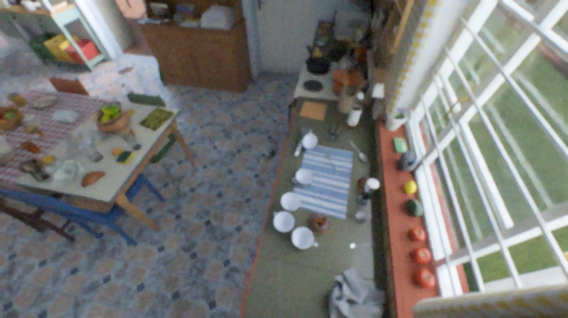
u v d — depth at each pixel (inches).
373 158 54.44
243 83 125.64
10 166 58.66
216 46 109.87
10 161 59.69
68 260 71.74
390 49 44.83
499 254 75.35
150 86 132.32
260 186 90.01
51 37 143.55
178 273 69.78
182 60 120.19
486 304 14.29
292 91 81.95
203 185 89.97
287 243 41.41
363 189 47.34
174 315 63.06
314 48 89.97
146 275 69.32
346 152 55.35
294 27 119.76
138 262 71.63
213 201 85.55
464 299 16.82
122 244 75.09
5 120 66.32
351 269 38.72
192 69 123.50
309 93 71.08
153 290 66.82
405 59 36.59
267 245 41.14
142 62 149.44
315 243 39.29
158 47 116.79
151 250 73.99
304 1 109.05
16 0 126.95
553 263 73.77
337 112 65.15
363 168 52.50
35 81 134.04
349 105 62.53
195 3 111.37
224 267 71.03
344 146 56.80
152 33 110.95
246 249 74.58
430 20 31.40
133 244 73.20
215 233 77.82
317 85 73.12
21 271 69.58
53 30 141.32
